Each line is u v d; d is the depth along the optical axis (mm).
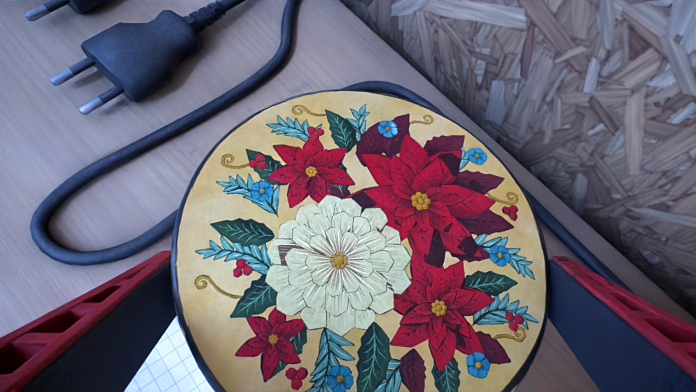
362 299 114
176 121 194
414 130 138
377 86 217
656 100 164
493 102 221
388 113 139
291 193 123
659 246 200
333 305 112
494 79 213
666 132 168
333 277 115
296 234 119
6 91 194
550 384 175
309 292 113
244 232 117
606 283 110
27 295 162
